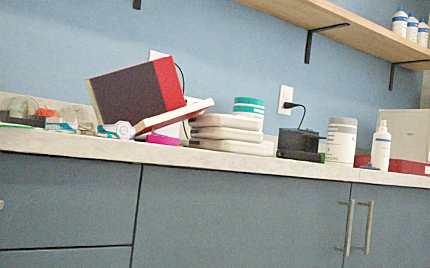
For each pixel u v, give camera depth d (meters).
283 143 1.568
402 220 1.320
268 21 1.721
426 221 1.406
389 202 1.273
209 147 0.974
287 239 1.023
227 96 1.616
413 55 2.057
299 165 1.005
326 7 1.584
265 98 1.731
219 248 0.903
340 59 1.998
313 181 1.069
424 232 1.402
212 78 1.571
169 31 1.456
